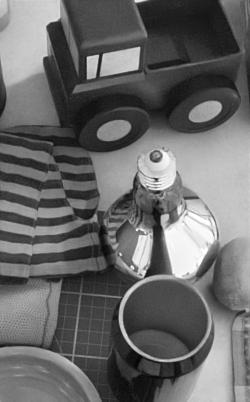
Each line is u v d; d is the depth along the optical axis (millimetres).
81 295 626
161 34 705
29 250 596
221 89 658
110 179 683
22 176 641
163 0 681
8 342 579
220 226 665
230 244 612
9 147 654
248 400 592
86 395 561
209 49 699
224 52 695
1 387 579
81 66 617
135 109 649
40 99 720
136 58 625
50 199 642
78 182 662
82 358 602
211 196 679
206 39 705
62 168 671
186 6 696
